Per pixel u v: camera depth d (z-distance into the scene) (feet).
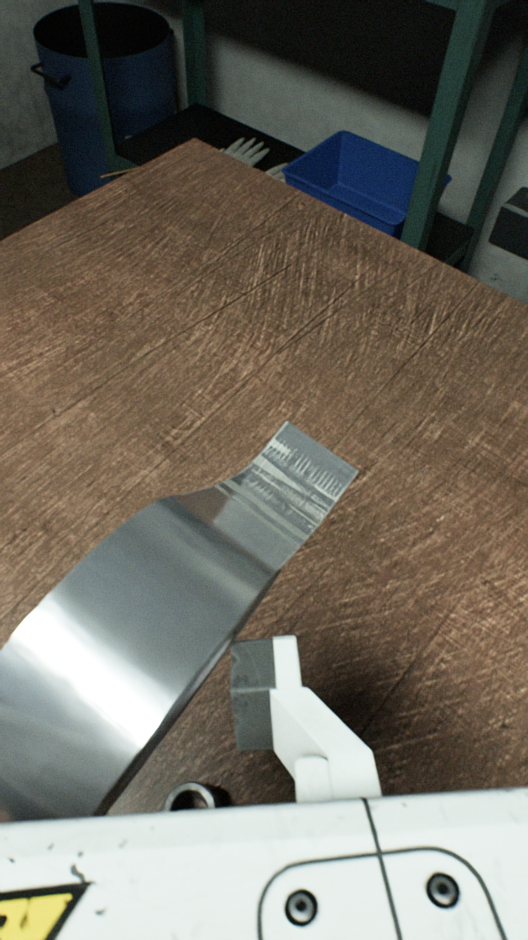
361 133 5.607
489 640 1.412
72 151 6.045
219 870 0.278
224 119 5.550
